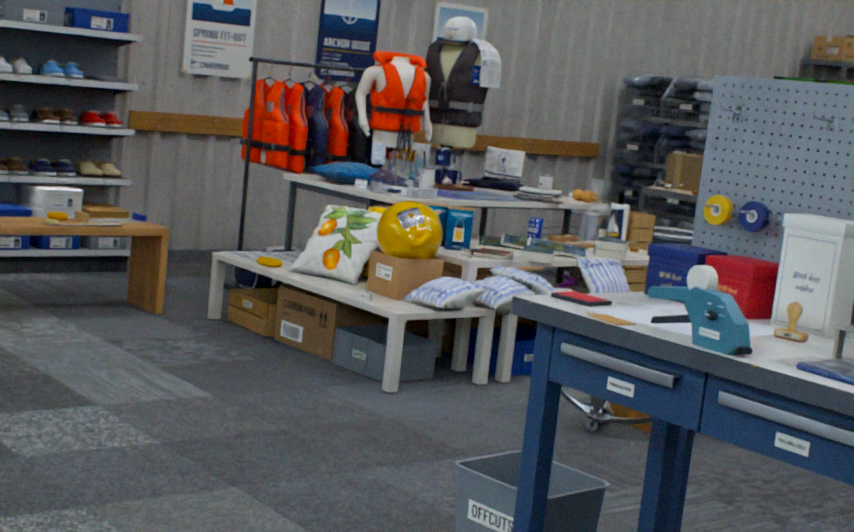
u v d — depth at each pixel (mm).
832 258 2658
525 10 9929
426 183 6628
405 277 5795
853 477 2208
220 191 8623
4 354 5521
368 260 6247
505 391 5786
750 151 2979
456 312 5680
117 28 7575
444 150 7276
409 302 5773
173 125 8258
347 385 5598
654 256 2986
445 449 4781
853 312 2779
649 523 3111
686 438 3178
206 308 6978
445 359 6320
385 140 7166
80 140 7860
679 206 10154
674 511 3211
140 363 5609
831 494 4715
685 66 11189
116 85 7611
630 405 2598
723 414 2419
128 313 6636
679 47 11124
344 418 5063
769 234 2943
